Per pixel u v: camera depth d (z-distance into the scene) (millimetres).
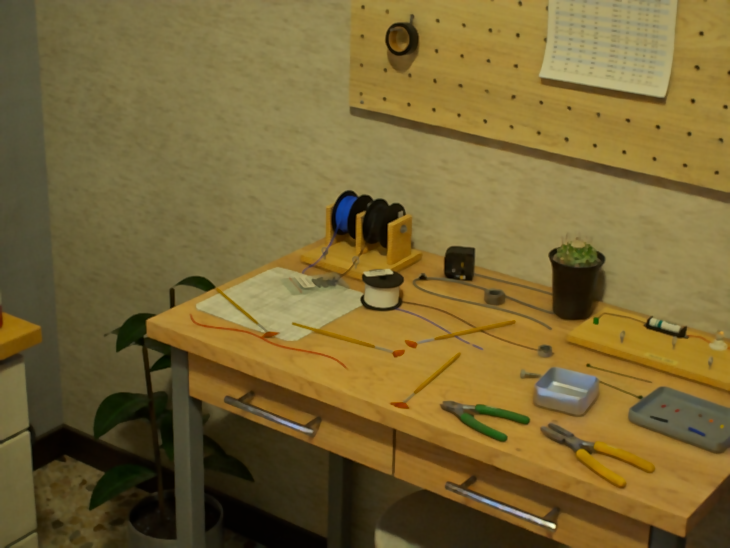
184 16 2641
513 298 2278
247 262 2741
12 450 2211
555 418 1916
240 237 2732
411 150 2422
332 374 2020
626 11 2076
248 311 2208
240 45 2580
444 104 2321
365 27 2368
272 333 2134
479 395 1972
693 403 1951
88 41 2816
